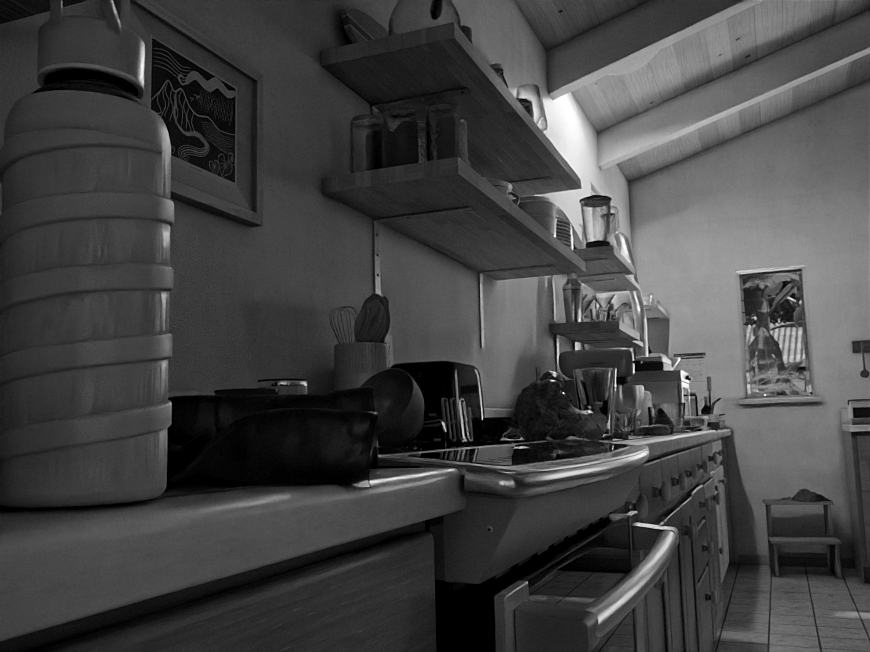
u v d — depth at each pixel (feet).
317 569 1.802
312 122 6.035
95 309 1.350
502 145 8.052
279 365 5.411
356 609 1.929
